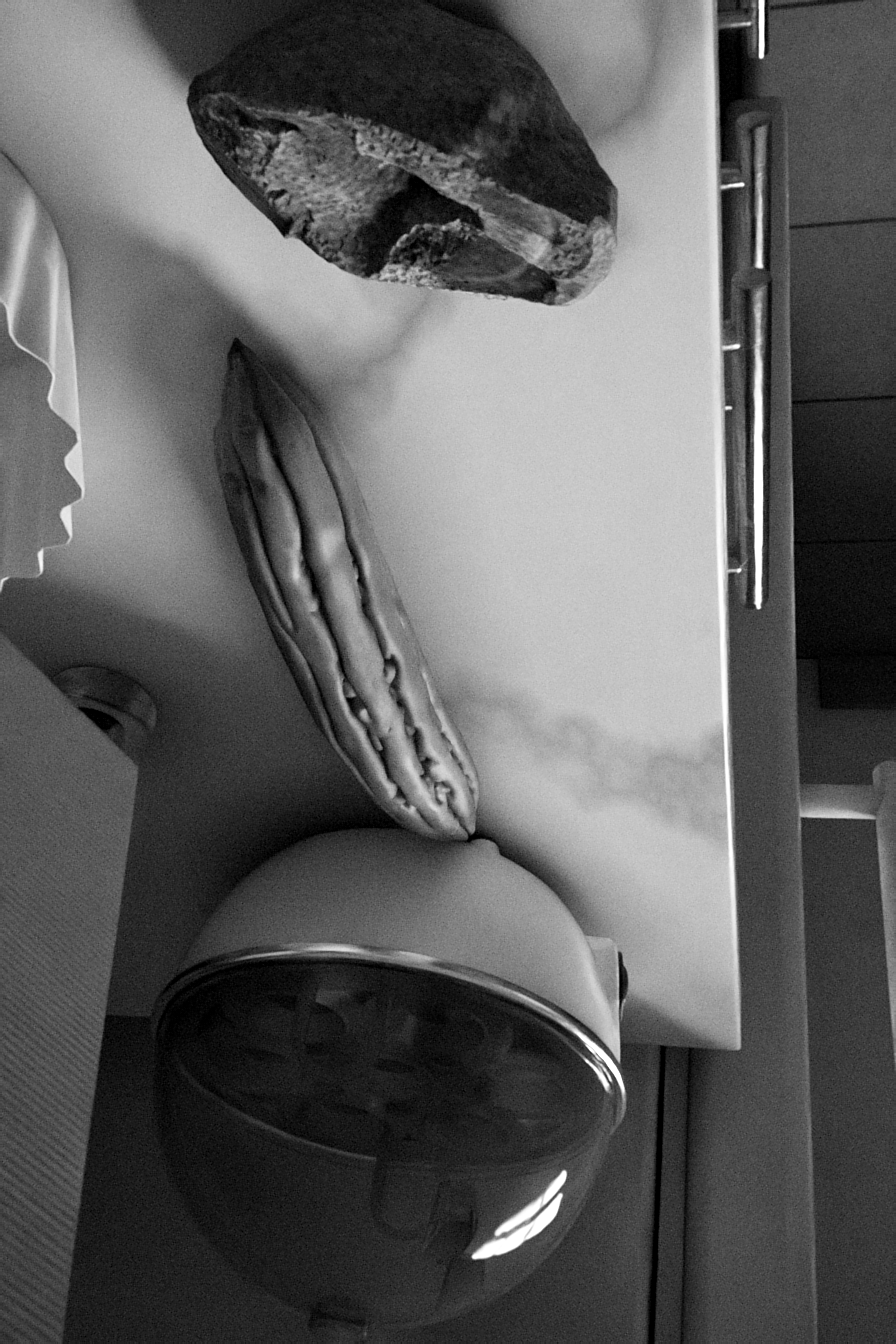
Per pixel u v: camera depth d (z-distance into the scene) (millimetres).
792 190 1237
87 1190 600
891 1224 1248
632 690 391
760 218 482
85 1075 50
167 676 418
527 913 432
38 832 57
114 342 323
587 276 247
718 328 297
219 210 292
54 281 282
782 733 700
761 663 732
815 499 1504
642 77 257
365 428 331
